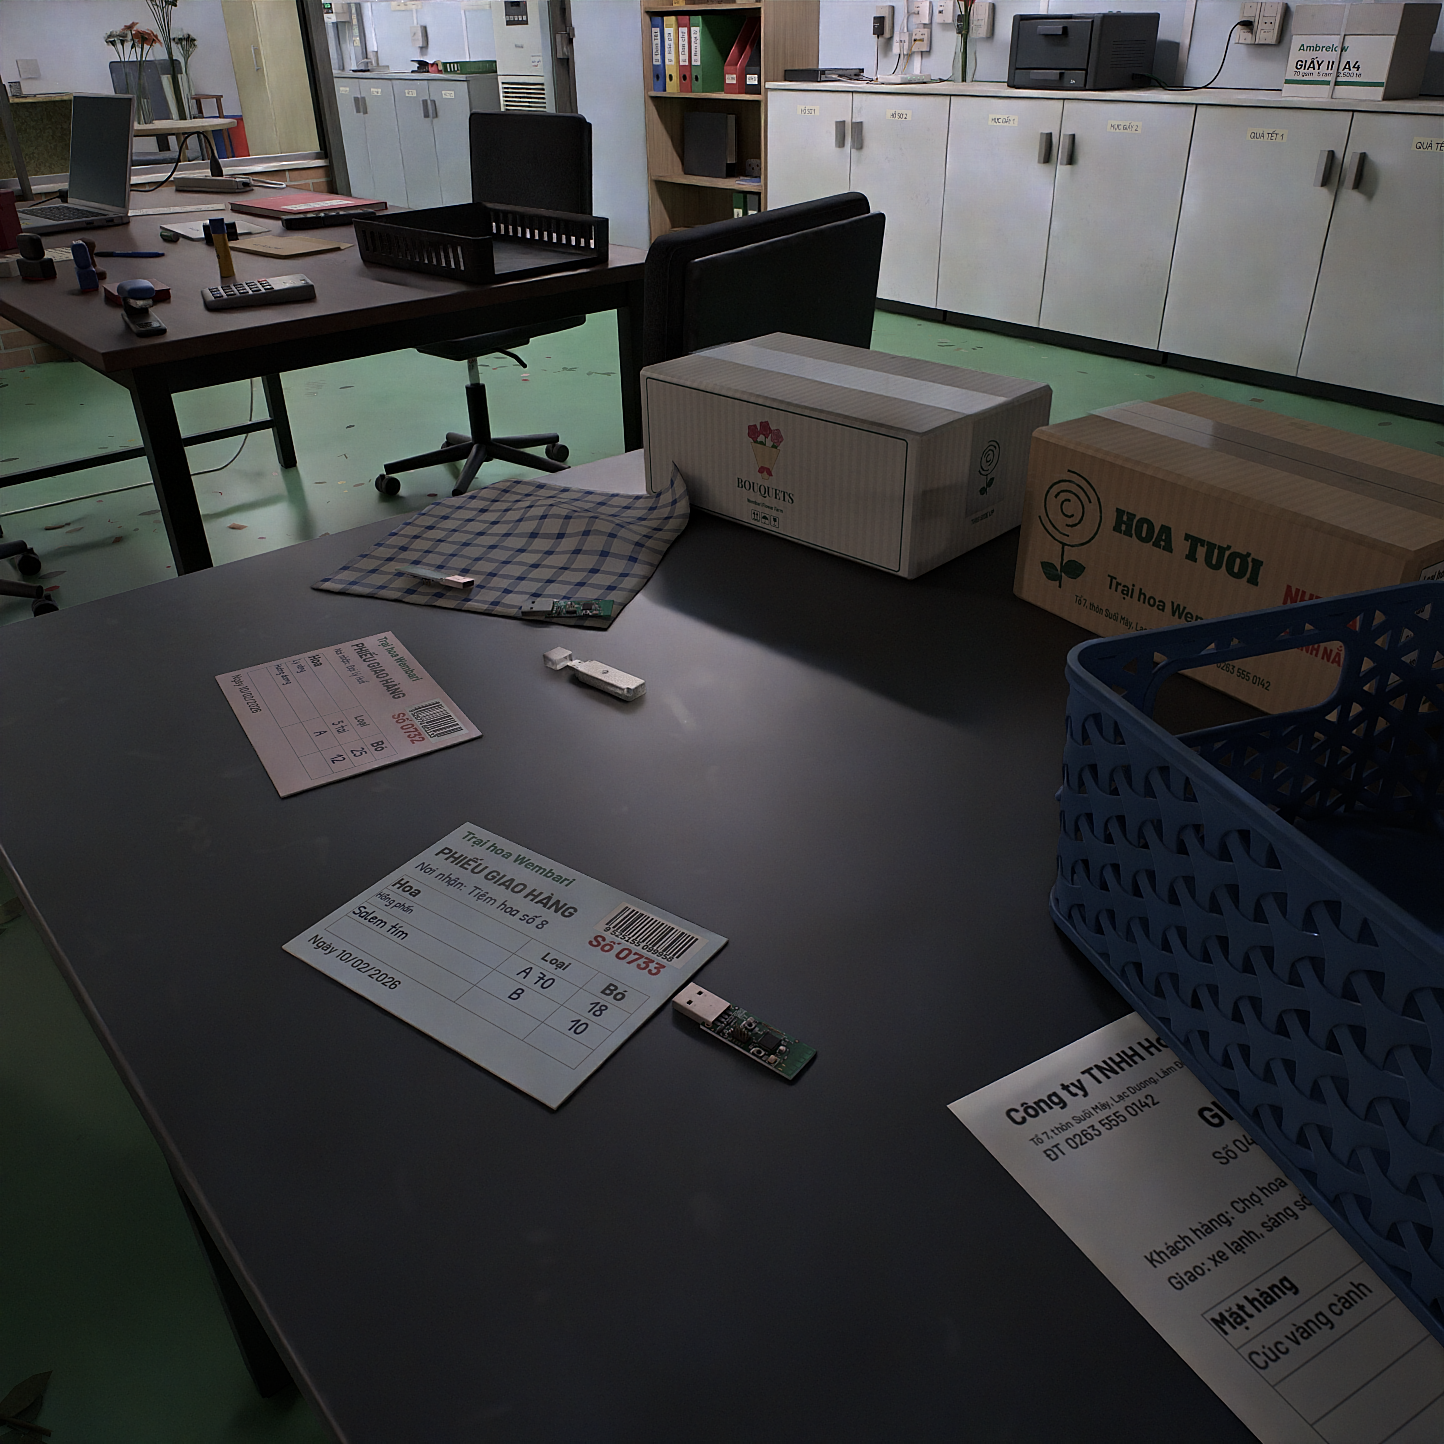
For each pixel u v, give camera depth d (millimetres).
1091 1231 363
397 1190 380
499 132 2986
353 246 2064
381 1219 371
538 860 528
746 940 482
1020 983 457
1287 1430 309
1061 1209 370
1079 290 4284
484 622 743
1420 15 3380
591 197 2927
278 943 485
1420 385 3539
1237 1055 388
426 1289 350
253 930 492
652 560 817
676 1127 401
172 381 1516
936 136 4510
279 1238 366
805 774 587
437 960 473
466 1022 443
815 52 5312
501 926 490
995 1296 345
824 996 453
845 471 784
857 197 1397
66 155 9136
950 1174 382
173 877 524
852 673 677
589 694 661
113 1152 1316
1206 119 3739
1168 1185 376
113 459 3068
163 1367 1101
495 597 772
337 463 3410
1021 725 624
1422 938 301
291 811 567
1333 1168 354
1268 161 3644
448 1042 434
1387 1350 327
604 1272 354
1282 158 3610
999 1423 313
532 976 464
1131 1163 384
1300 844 337
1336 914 476
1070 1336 334
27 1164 1303
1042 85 4128
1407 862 505
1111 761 420
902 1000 451
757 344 944
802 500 821
